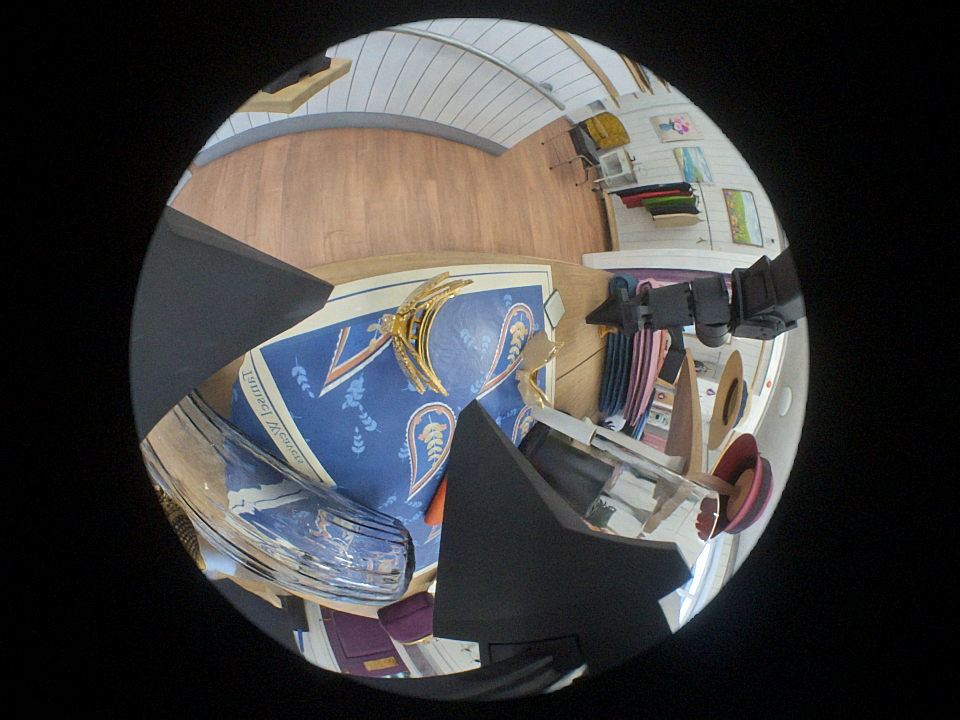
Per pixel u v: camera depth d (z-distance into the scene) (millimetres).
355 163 522
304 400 92
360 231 651
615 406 351
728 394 320
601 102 669
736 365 272
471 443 59
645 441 1960
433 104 411
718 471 175
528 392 173
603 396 378
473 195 893
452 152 743
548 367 225
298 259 536
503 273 158
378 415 122
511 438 213
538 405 174
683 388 400
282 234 462
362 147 502
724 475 151
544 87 274
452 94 359
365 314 105
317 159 415
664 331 424
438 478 164
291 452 88
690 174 678
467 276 139
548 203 1251
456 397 156
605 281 300
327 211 543
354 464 116
